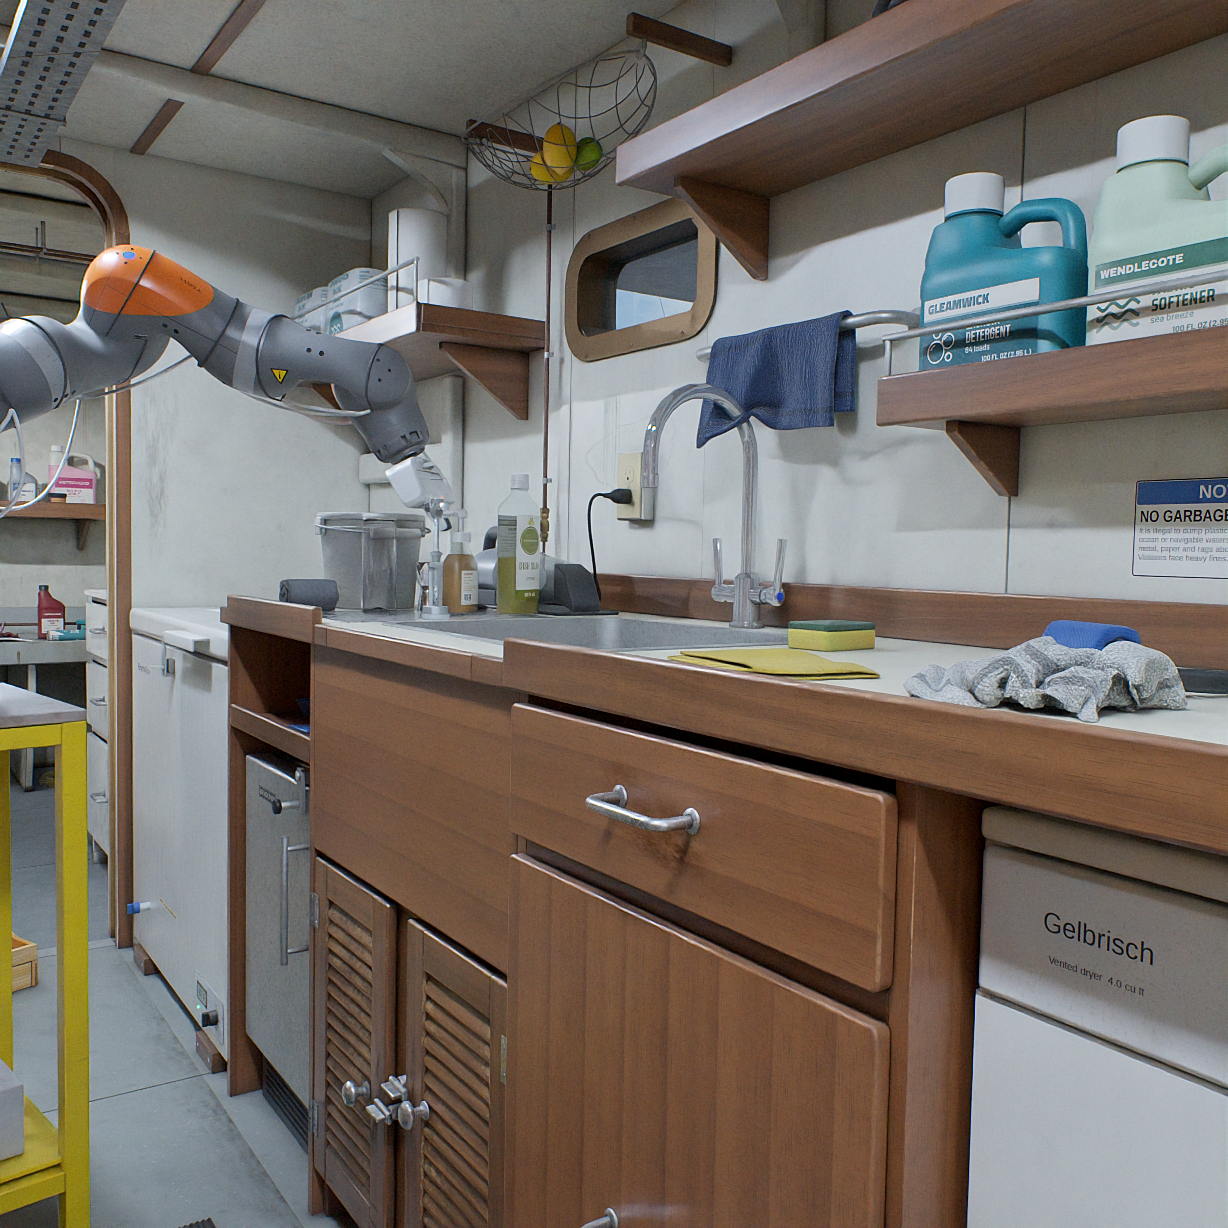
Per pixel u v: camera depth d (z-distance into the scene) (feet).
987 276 4.157
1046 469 4.463
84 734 5.071
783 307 5.690
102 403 16.584
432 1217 4.479
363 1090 4.942
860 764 2.454
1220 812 1.813
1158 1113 2.133
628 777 3.171
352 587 6.532
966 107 4.538
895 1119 2.456
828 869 2.532
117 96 7.828
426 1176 4.516
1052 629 3.629
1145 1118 2.154
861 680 3.379
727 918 2.826
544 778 3.556
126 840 9.175
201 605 9.414
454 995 4.304
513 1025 3.746
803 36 5.360
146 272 5.619
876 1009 2.497
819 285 5.479
